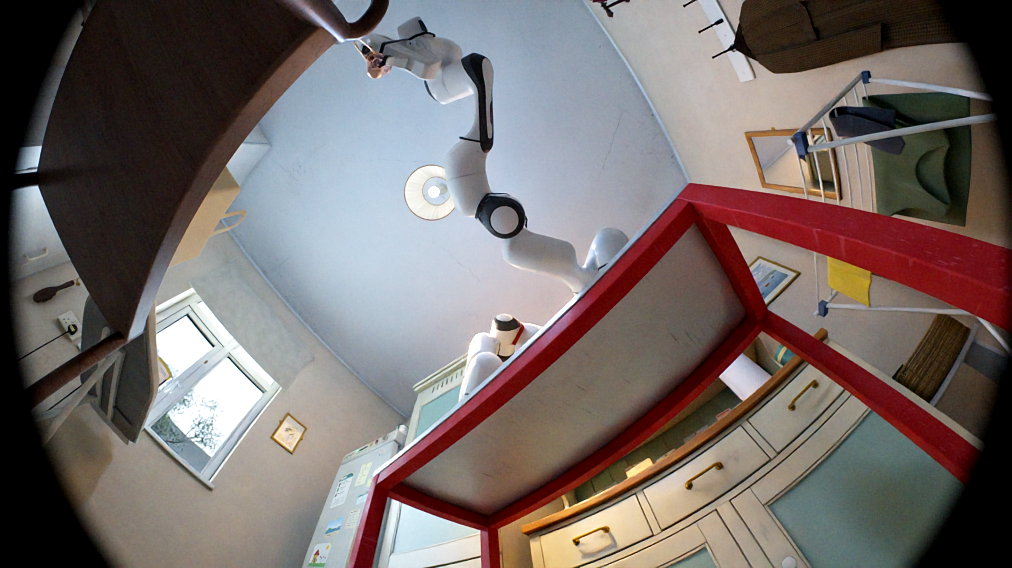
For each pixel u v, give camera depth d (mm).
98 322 366
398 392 2583
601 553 562
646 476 675
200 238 432
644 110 1989
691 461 641
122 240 207
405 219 2090
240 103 195
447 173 713
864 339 750
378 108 1814
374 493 504
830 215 181
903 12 244
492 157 2015
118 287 224
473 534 718
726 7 864
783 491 417
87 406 465
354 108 1790
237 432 1257
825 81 684
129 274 223
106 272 213
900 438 280
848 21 425
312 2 157
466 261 2239
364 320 2313
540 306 2422
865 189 754
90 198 177
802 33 608
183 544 529
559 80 1876
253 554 779
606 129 2018
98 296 220
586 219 2225
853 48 454
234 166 1562
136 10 119
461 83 627
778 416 562
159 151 189
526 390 507
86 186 170
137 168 187
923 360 366
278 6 170
